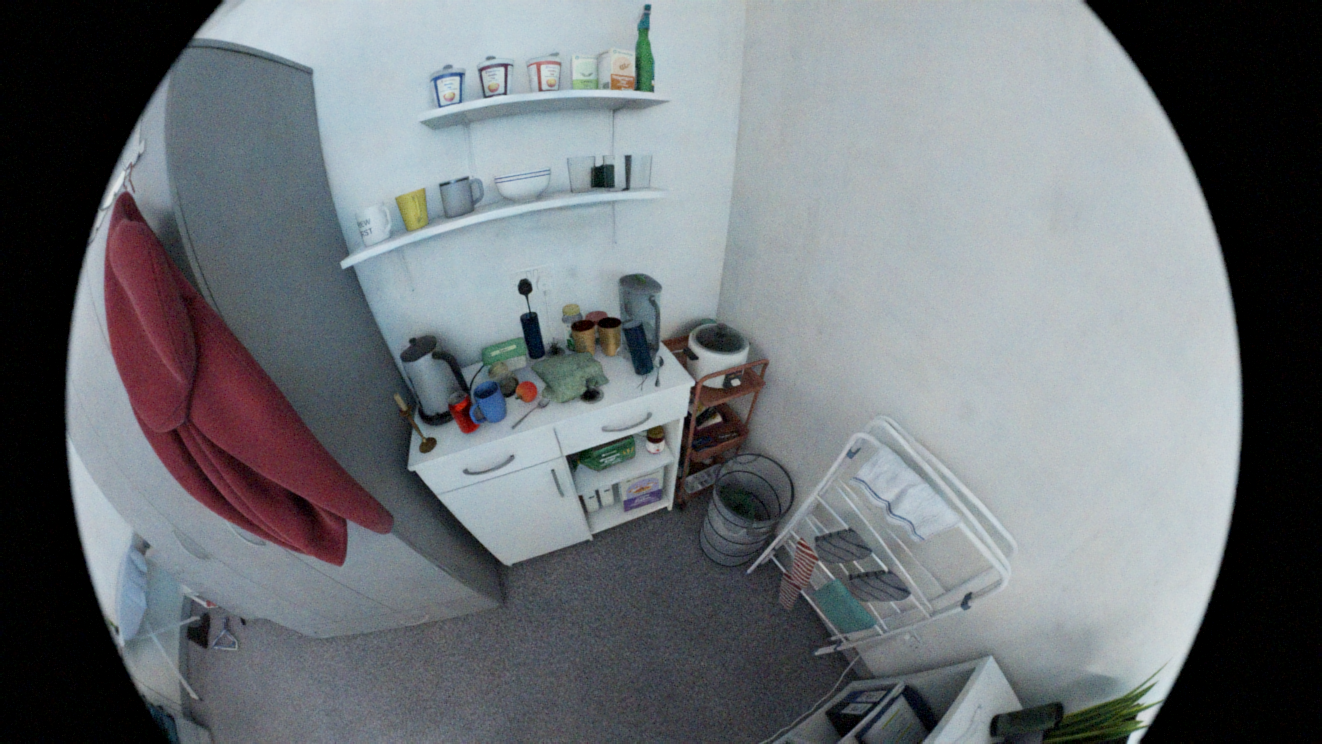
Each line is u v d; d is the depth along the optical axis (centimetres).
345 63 23.6
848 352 79.3
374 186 51.6
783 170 75.5
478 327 95.2
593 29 46.9
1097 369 19.1
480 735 71.5
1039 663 22.8
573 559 135.7
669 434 123.4
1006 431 40.3
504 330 100.5
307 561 48.3
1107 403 17.6
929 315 53.2
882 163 48.3
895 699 56.1
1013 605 35.5
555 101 50.8
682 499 161.3
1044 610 26.7
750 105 72.9
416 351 68.1
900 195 48.3
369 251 48.6
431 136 51.4
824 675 93.2
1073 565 22.2
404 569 68.4
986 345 41.8
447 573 78.8
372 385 66.9
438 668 88.7
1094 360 19.4
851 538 69.9
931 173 39.1
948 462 55.7
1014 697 23.5
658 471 132.5
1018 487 37.9
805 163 67.6
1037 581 30.5
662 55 58.2
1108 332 15.6
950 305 47.5
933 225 44.4
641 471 120.7
